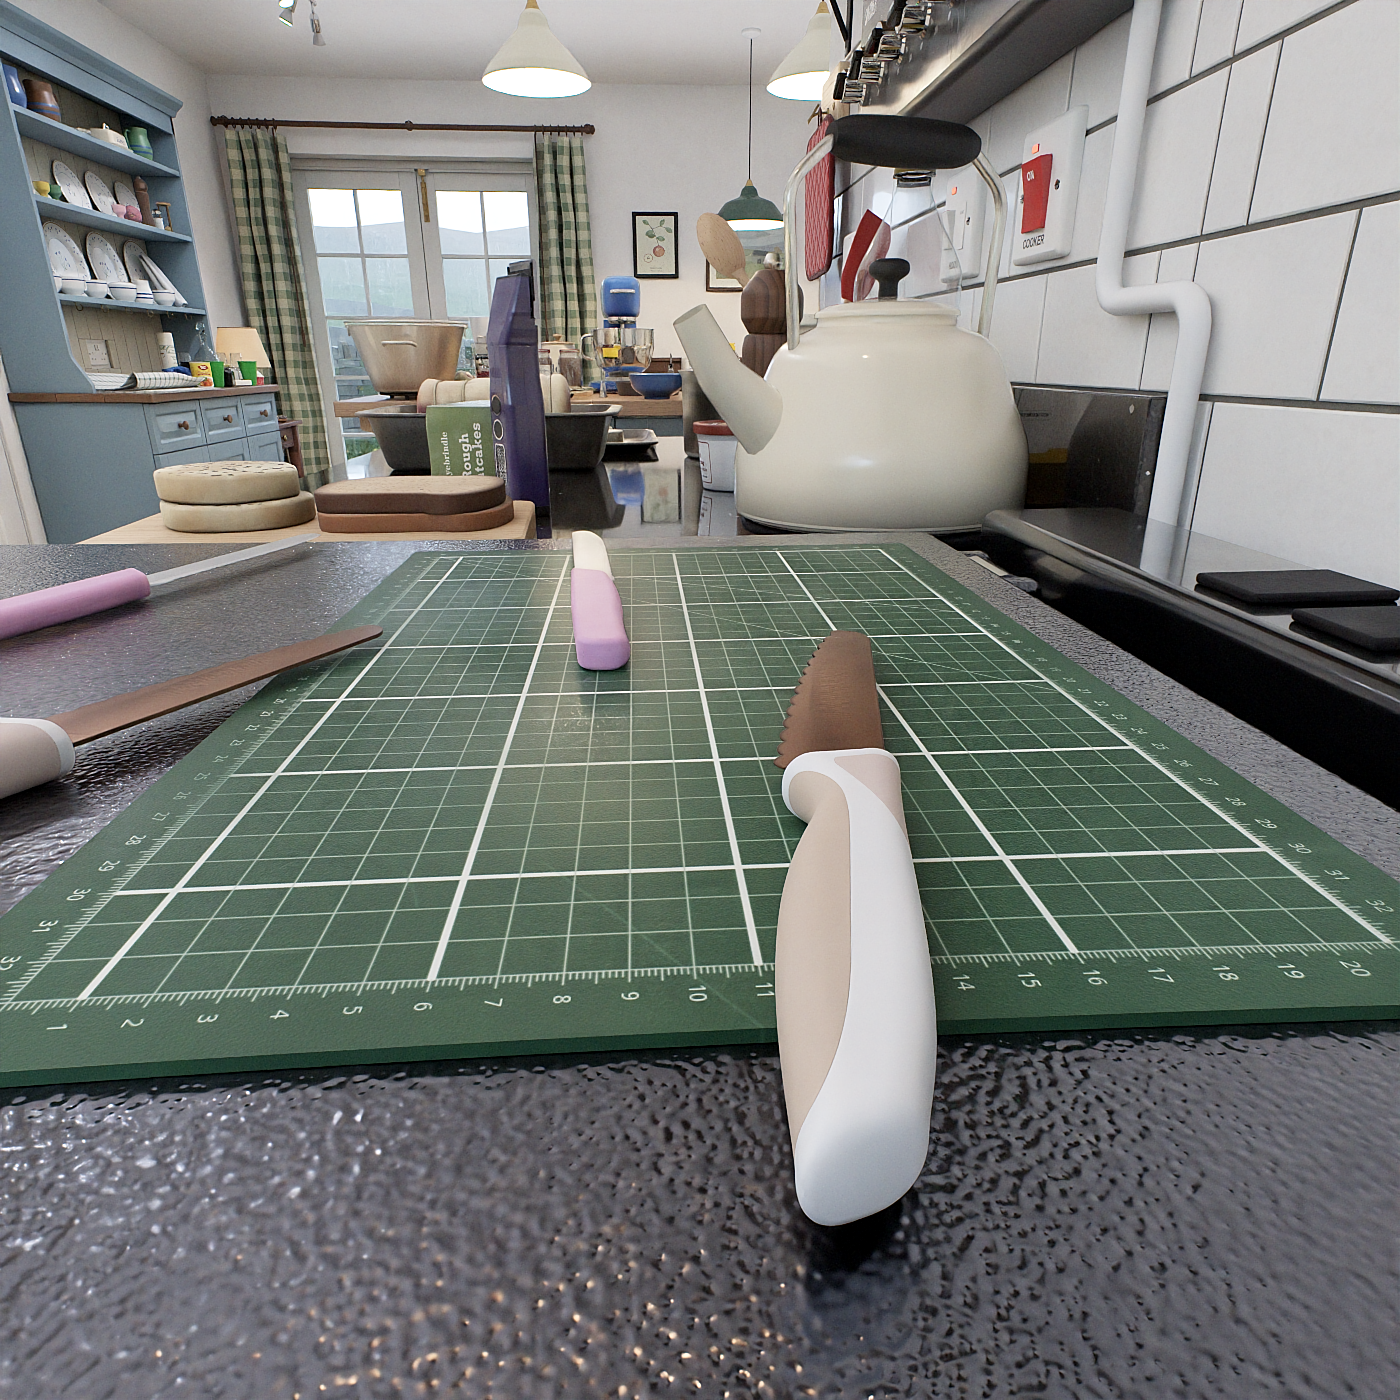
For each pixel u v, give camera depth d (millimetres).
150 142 4269
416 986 144
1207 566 385
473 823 194
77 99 3926
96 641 329
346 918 161
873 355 568
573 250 5400
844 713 229
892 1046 109
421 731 242
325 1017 138
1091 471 604
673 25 4361
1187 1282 101
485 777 215
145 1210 111
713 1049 134
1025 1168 115
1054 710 253
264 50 4752
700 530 725
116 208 3913
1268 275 452
